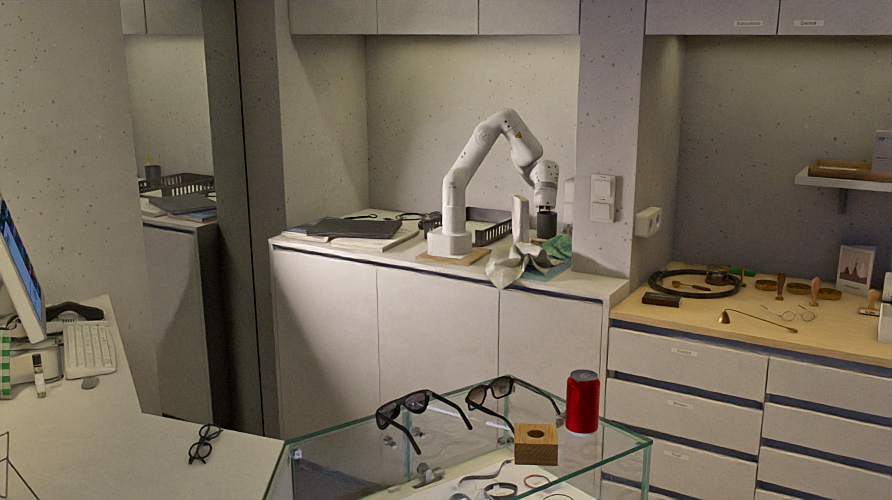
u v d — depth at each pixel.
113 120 2.484
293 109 3.161
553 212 3.138
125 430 1.671
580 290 2.506
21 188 2.262
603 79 2.505
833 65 2.597
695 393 2.440
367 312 2.960
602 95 2.518
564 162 3.141
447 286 2.755
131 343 2.650
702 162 2.874
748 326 2.335
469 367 2.783
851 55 2.565
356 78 3.469
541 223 3.095
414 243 3.057
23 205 2.274
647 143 2.580
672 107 2.762
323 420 3.199
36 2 2.229
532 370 2.658
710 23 2.311
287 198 3.198
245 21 3.090
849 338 2.242
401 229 3.176
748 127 2.770
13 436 1.647
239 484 1.471
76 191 2.408
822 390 2.204
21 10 2.196
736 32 2.281
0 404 1.788
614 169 2.552
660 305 2.511
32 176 2.285
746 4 2.252
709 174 2.871
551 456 1.526
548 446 1.521
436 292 2.784
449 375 2.835
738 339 2.290
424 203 3.513
